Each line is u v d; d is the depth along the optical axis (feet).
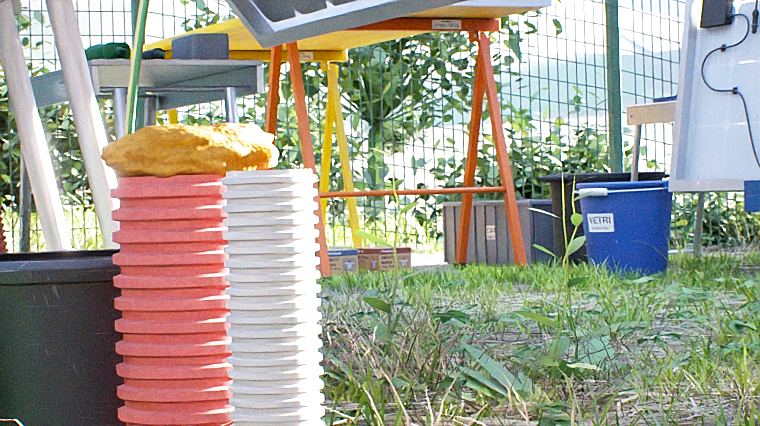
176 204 3.506
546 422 5.623
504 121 49.864
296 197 3.163
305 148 18.013
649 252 16.835
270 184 3.144
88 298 3.791
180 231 3.493
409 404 6.535
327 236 30.569
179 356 3.501
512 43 144.976
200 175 3.512
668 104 17.662
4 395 3.817
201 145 3.513
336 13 11.192
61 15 4.843
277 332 3.140
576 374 7.112
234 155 3.515
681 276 16.434
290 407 3.150
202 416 3.500
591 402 6.116
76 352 3.798
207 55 10.571
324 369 7.105
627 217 16.768
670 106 17.631
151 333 3.510
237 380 3.185
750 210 14.420
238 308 3.159
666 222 16.947
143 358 3.538
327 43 21.874
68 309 3.786
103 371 3.816
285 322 3.143
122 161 3.536
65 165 45.798
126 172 3.545
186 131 3.549
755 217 51.832
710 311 11.120
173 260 3.493
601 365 7.062
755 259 17.390
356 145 47.682
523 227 19.800
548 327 9.737
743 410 5.668
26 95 5.454
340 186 46.715
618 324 7.325
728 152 15.751
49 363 3.796
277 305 3.140
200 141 3.510
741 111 15.643
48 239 5.494
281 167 46.335
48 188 5.480
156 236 3.498
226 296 3.530
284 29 11.645
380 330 7.408
